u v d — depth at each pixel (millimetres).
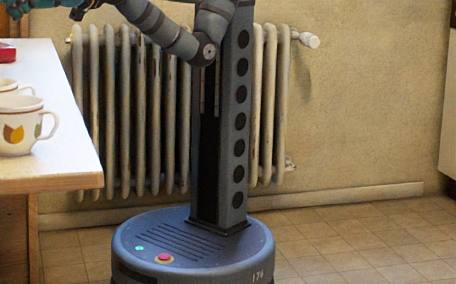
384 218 2736
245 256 1891
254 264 1870
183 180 2490
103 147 2466
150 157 2475
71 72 2449
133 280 1848
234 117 1965
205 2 1652
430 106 2918
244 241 1979
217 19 1633
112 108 2364
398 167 2927
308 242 2506
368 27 2763
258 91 2511
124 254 1883
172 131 2442
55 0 1407
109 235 2503
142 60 2363
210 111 1986
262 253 1916
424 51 2860
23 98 1009
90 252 2371
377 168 2897
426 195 2987
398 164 2924
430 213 2800
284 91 2543
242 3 1917
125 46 2338
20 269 2027
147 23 1530
